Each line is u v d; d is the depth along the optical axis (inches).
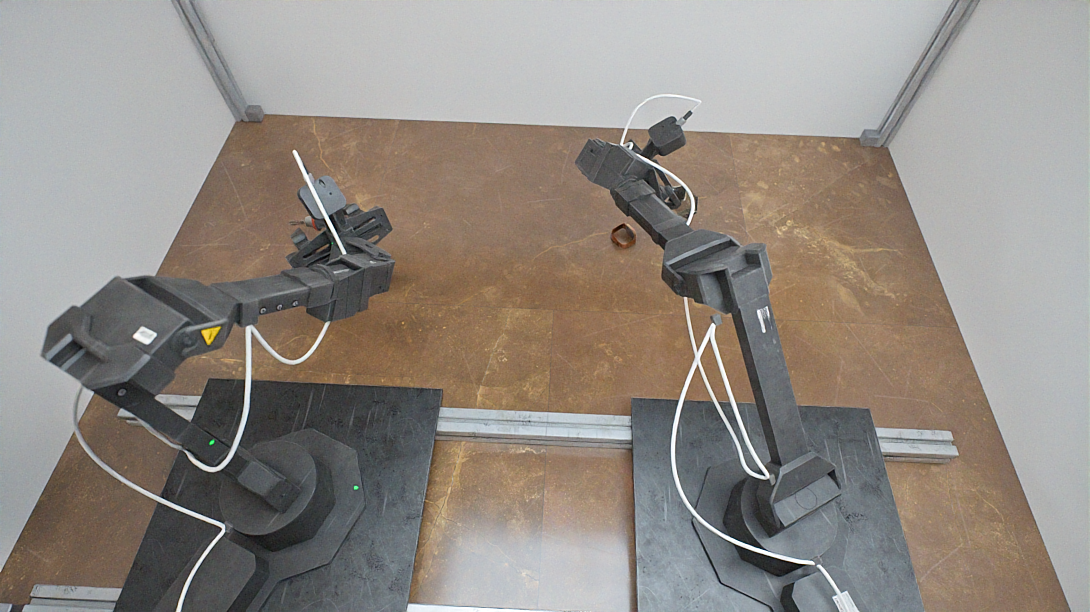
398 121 53.71
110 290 19.62
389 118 53.83
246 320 22.38
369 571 31.11
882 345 41.29
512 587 32.44
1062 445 33.14
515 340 41.12
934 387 39.54
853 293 43.74
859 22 44.37
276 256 44.94
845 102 50.28
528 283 43.85
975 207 41.04
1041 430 34.62
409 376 39.47
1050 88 35.05
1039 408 34.83
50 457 35.39
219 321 20.10
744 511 29.92
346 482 33.33
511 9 44.72
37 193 33.75
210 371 39.48
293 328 41.42
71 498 34.77
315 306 27.49
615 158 33.08
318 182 29.78
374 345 40.75
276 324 41.59
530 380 39.43
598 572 32.92
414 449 34.81
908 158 49.39
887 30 44.80
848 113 51.19
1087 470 31.51
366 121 53.65
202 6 45.60
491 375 39.60
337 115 53.80
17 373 33.00
